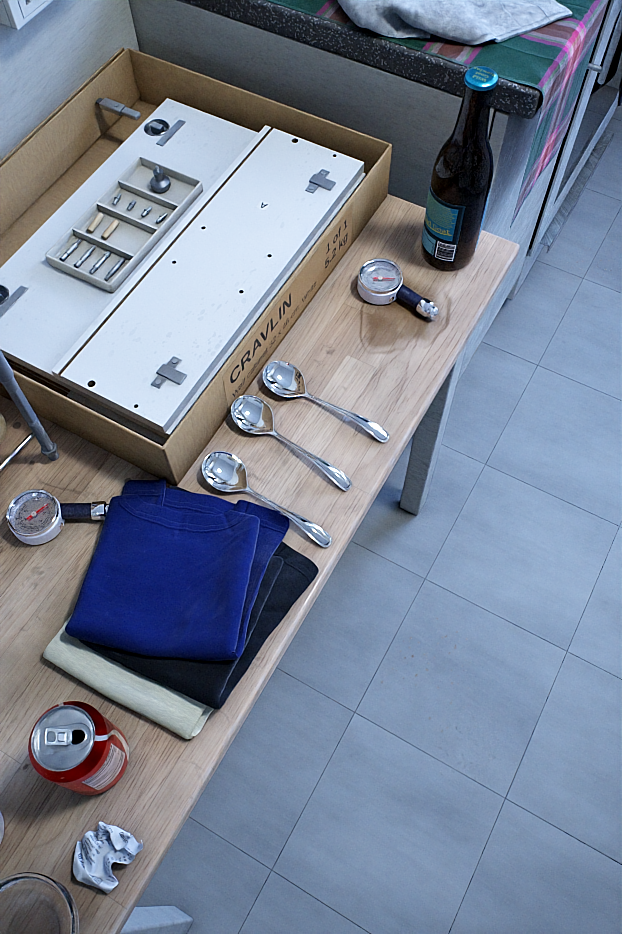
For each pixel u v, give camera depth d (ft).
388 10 3.213
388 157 3.381
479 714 4.899
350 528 2.822
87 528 2.834
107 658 2.571
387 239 3.475
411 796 4.681
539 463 5.731
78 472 2.943
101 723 2.195
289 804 4.669
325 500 2.874
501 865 4.502
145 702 2.482
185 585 2.646
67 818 2.381
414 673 5.024
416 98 3.419
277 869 4.507
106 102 3.617
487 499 5.599
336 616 5.209
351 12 3.283
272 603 2.635
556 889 4.441
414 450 4.842
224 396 2.929
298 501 2.874
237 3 3.501
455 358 3.202
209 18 3.644
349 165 3.379
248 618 2.547
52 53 3.528
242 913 4.406
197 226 3.223
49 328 3.046
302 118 3.485
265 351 3.094
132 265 3.152
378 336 3.221
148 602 2.603
